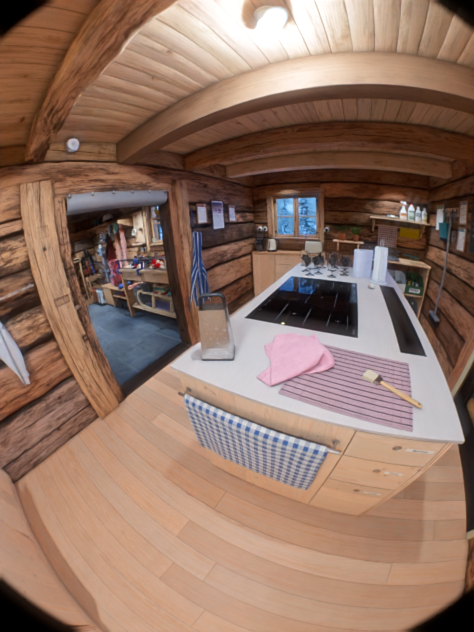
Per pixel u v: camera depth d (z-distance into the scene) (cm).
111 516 65.4
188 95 75.5
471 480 48.1
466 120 42.5
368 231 258.1
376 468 42.7
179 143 146.0
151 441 122.8
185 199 189.3
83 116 63.3
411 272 243.8
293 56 45.4
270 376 58.6
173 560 49.0
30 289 88.0
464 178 98.0
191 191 201.3
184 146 155.2
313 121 111.9
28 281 86.3
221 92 68.7
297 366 58.8
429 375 48.0
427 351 58.7
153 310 295.0
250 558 52.6
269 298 119.1
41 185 74.3
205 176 214.4
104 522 60.4
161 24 22.3
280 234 334.7
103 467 96.0
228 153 156.8
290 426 52.0
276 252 319.3
